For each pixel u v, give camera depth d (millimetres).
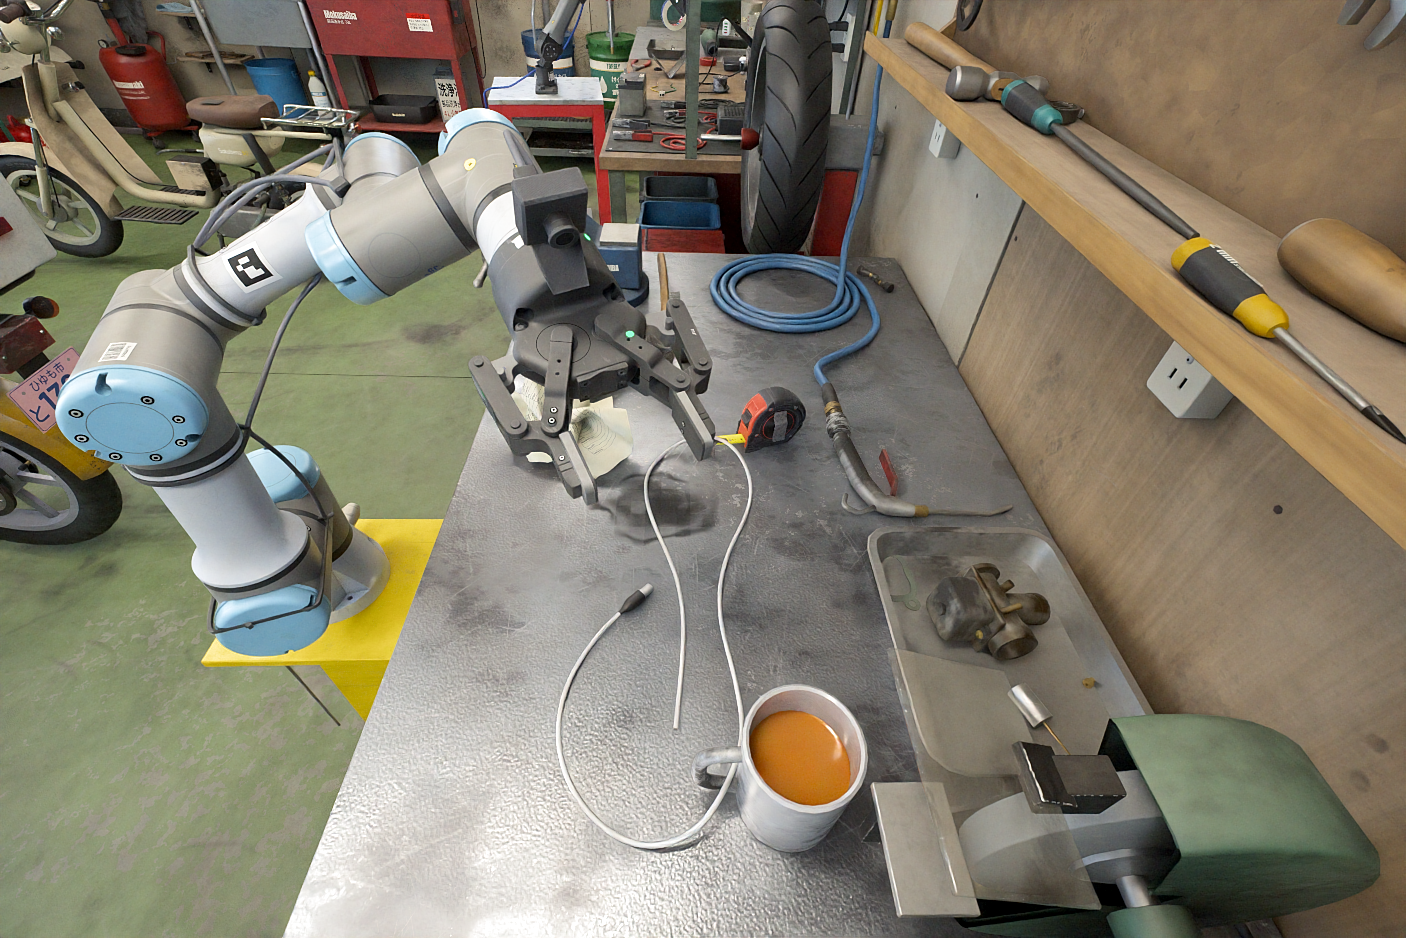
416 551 837
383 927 389
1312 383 272
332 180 432
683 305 383
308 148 3937
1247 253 370
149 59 3584
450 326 2472
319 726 1307
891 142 1168
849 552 620
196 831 1162
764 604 571
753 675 519
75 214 2586
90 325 2379
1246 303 301
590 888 407
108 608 1496
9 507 1436
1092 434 593
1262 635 422
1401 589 344
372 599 774
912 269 1053
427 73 3903
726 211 2807
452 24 3308
